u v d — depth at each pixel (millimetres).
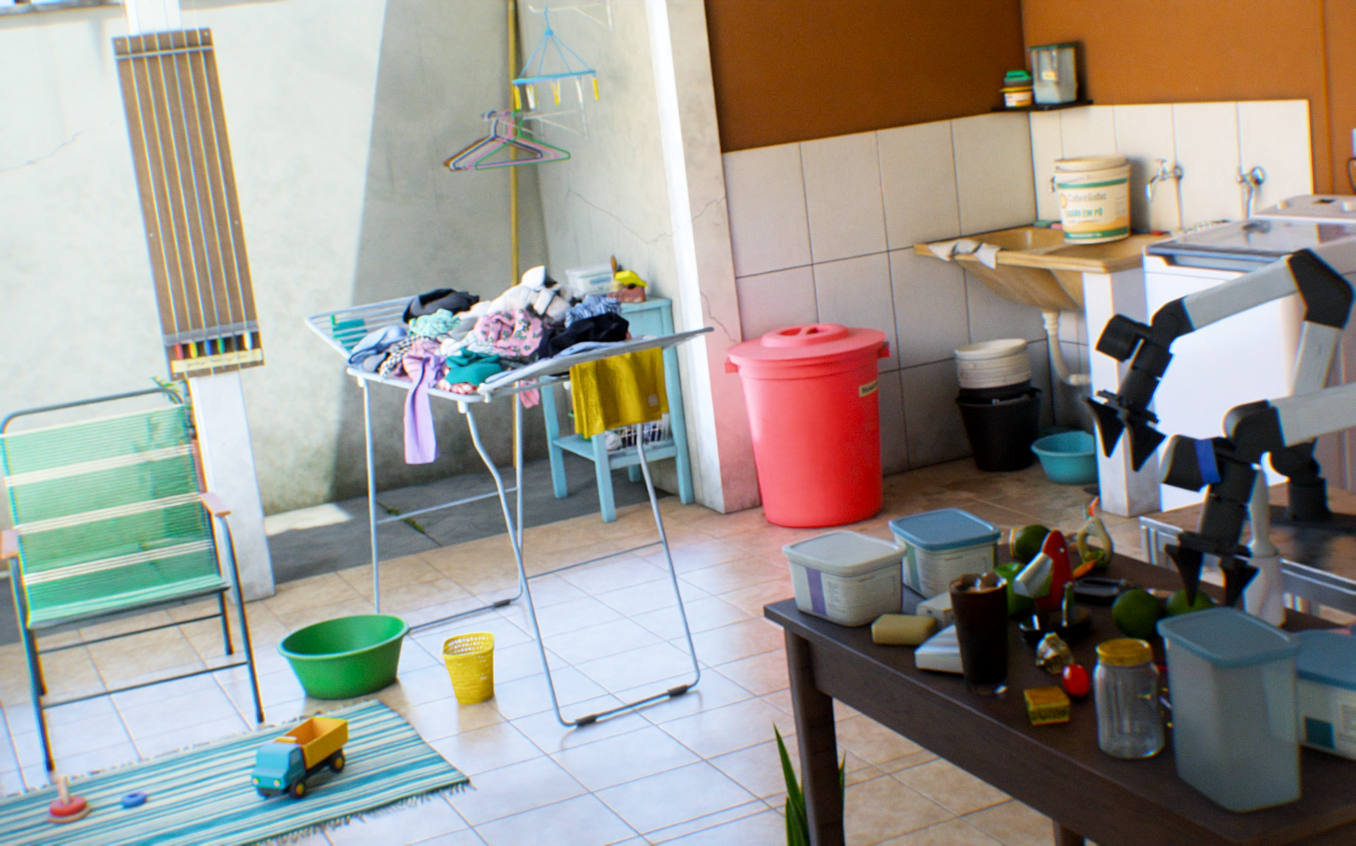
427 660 5483
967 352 6826
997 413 6785
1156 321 3053
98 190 7179
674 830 4094
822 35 6700
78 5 7051
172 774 4781
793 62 6665
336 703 5200
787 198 6709
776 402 6325
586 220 7474
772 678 4980
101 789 4736
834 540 3011
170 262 6080
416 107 7653
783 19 6629
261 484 7576
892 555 2889
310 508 7637
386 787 4521
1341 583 2750
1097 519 3016
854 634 2853
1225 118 6093
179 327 6117
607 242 7309
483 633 5185
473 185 7792
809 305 6798
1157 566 3007
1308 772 2172
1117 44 6546
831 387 6279
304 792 4518
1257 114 5954
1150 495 6107
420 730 4907
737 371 6465
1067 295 6595
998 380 6797
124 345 7288
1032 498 6460
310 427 7631
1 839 4485
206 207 6106
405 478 7823
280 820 4396
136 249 7264
